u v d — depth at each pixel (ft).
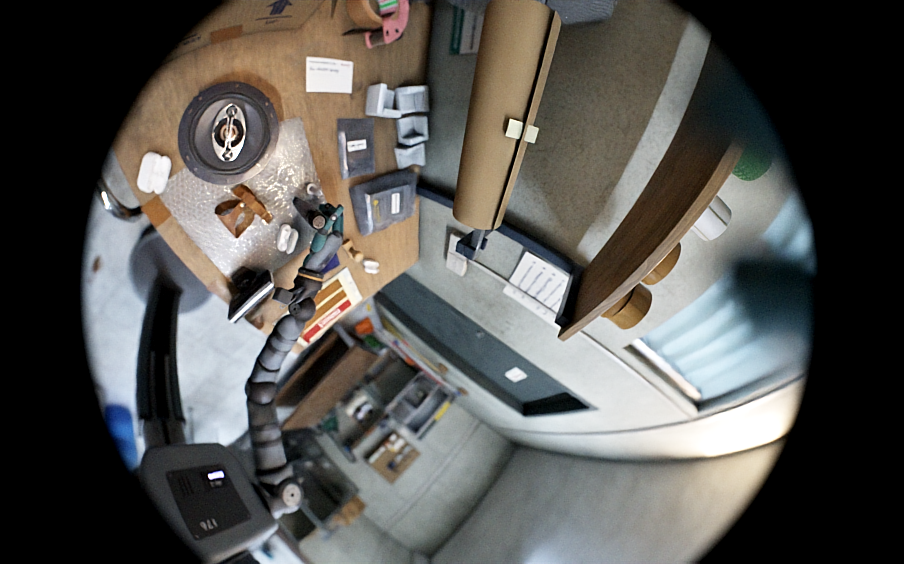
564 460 4.580
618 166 0.791
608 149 0.769
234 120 0.315
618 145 0.709
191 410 1.539
